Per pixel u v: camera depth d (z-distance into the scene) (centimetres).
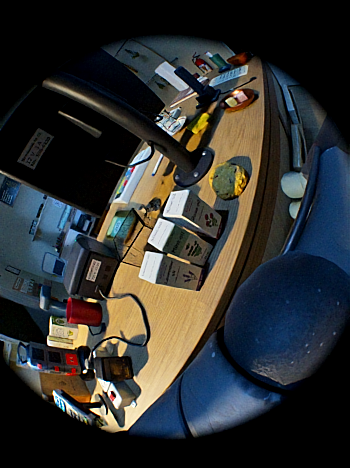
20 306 224.7
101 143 26.9
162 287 27.9
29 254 237.8
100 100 17.7
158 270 17.4
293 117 40.4
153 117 33.4
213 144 31.3
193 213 18.9
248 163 22.8
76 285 36.5
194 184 31.4
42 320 259.3
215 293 20.1
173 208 19.1
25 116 13.5
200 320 20.0
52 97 15.4
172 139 26.9
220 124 32.0
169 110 68.5
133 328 29.5
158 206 37.8
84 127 21.1
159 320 25.4
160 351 22.4
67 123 20.2
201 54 108.1
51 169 21.5
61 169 22.9
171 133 50.2
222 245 22.1
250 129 24.3
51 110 16.8
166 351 21.6
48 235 259.7
